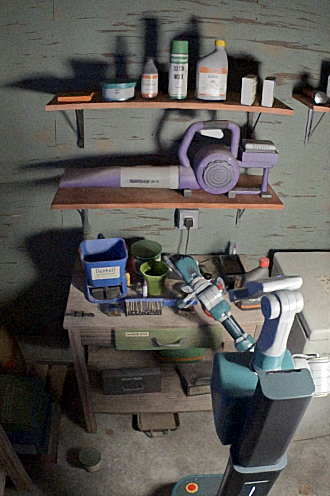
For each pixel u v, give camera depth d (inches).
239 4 55.70
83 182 59.32
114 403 76.37
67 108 52.47
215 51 51.99
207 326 62.41
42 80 59.82
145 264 67.85
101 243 65.46
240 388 36.09
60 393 83.88
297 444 75.81
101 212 73.17
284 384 31.28
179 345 62.38
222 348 90.63
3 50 56.48
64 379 87.85
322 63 61.12
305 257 74.64
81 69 59.74
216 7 55.79
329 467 70.02
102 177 59.88
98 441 76.13
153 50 59.02
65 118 63.65
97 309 64.05
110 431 78.44
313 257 74.73
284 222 77.13
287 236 78.90
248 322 62.70
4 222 72.81
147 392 78.89
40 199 71.20
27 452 67.81
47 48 57.28
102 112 63.81
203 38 58.29
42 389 71.77
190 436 78.34
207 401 77.67
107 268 61.11
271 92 53.53
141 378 76.32
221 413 36.15
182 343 64.22
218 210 74.71
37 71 59.10
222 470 71.13
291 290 34.47
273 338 34.88
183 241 77.68
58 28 55.70
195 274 57.87
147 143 67.44
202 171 59.30
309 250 81.06
